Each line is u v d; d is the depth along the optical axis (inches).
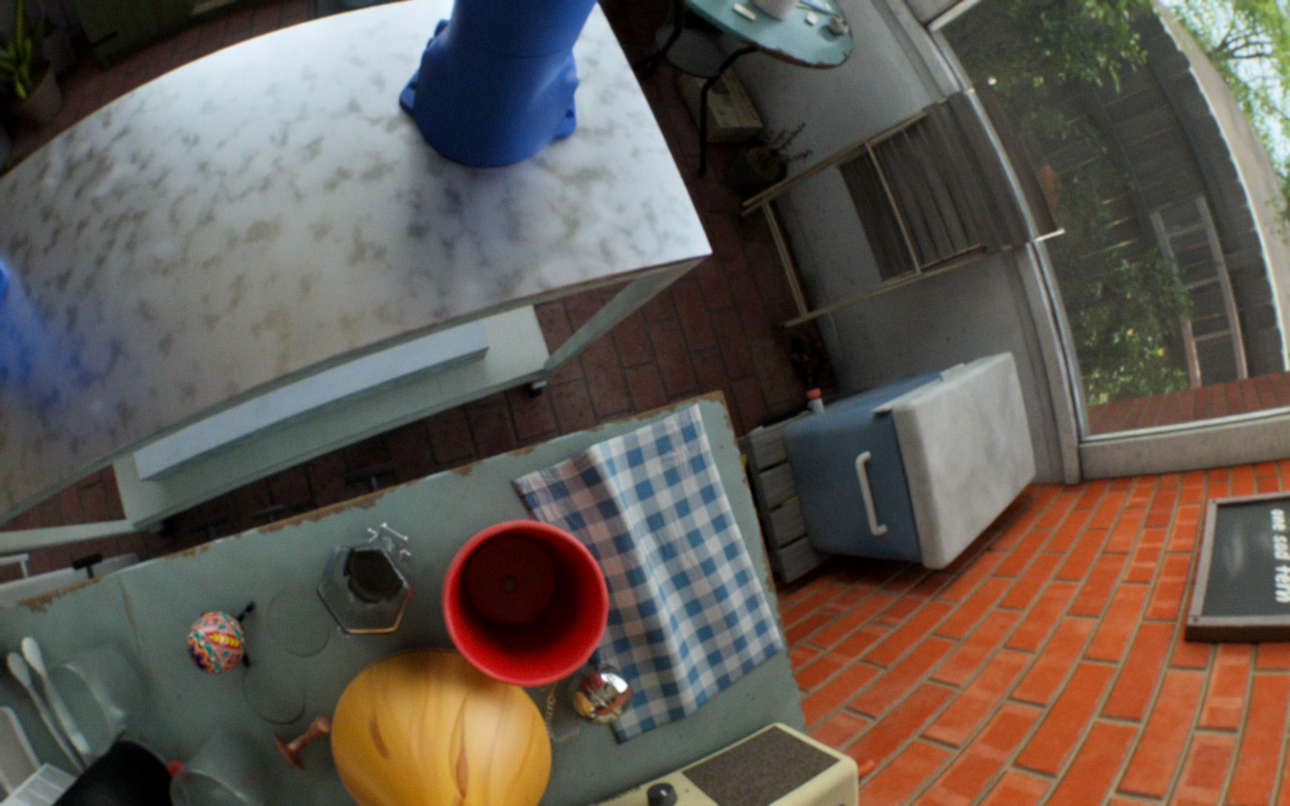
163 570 10.92
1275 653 6.79
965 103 36.05
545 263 18.01
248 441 31.67
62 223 9.56
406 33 16.42
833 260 61.49
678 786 15.40
